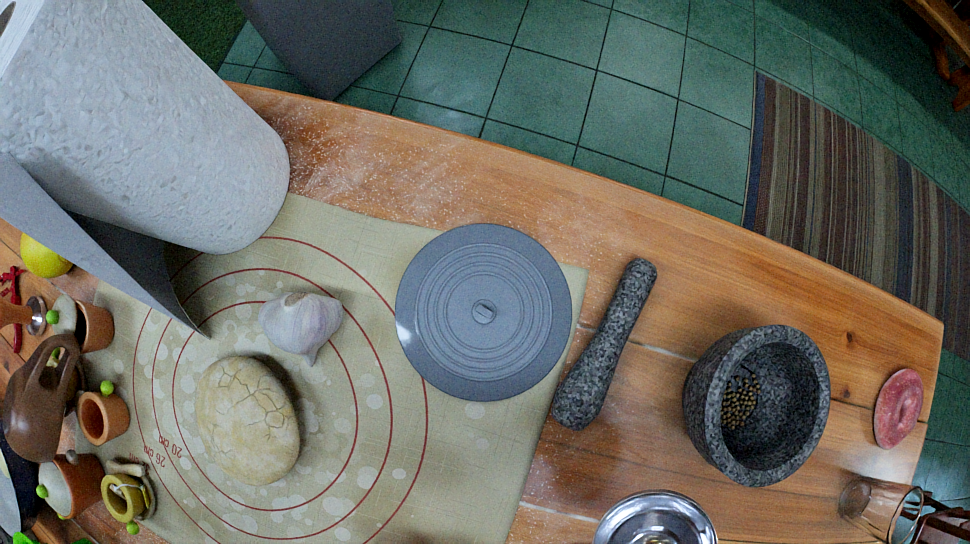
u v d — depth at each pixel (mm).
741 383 317
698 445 274
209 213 280
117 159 179
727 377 258
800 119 1331
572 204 364
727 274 353
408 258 355
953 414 1125
